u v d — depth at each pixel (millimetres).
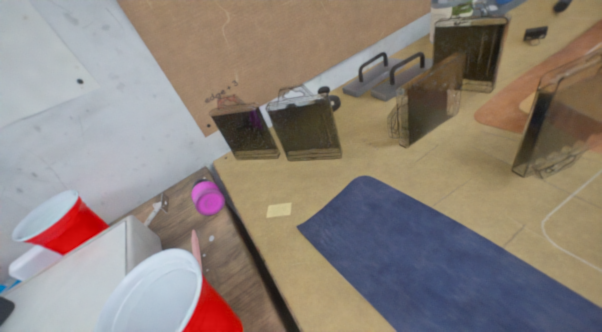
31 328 293
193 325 201
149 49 441
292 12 522
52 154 451
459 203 314
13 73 380
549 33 513
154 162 541
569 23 515
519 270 244
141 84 464
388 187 364
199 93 514
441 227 297
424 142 408
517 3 629
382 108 513
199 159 586
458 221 298
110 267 324
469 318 230
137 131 497
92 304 289
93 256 351
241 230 574
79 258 358
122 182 529
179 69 477
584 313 209
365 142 454
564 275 233
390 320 245
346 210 359
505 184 313
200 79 502
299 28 545
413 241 296
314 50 585
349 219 346
